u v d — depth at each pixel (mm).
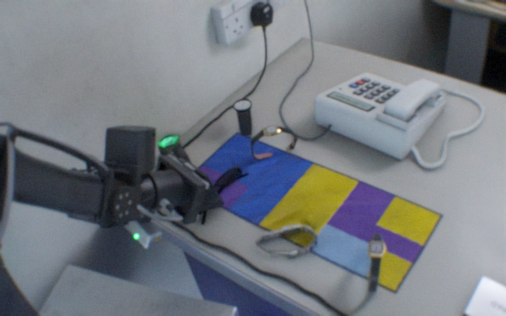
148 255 1030
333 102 866
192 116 987
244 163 878
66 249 824
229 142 929
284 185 821
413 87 840
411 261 666
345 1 1352
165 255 1082
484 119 878
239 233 758
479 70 1937
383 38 1697
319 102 883
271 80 1076
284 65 1118
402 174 801
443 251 670
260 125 957
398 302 621
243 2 933
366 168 825
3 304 400
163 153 900
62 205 482
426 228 706
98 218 542
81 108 748
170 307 690
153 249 1037
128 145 616
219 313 672
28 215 729
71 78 710
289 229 727
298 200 791
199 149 928
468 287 616
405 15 1815
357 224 735
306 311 636
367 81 952
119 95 806
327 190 799
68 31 673
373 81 952
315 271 683
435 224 709
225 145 924
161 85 881
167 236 801
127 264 981
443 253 667
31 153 697
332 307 628
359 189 789
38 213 746
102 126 800
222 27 919
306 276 679
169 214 809
